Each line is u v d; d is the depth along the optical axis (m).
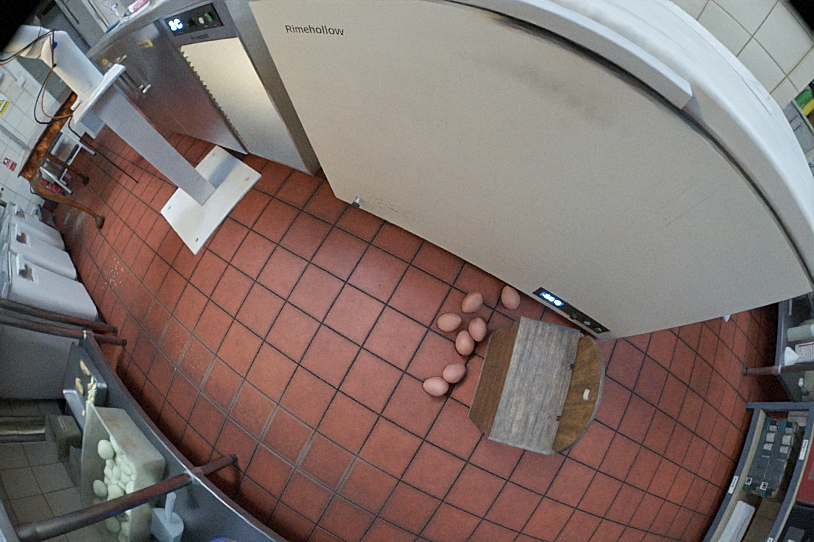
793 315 0.656
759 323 0.913
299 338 0.943
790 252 0.165
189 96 0.628
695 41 0.150
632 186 0.325
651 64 0.142
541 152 0.379
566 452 0.862
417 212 0.789
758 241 0.211
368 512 0.842
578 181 0.387
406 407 0.902
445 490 0.852
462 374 0.868
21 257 0.423
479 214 0.640
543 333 0.618
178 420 0.893
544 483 0.845
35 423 0.471
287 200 1.036
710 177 0.215
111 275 1.013
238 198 1.034
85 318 0.800
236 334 0.949
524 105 0.316
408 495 0.850
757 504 0.603
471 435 0.882
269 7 0.265
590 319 0.784
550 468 0.854
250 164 1.079
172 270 1.001
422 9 0.231
